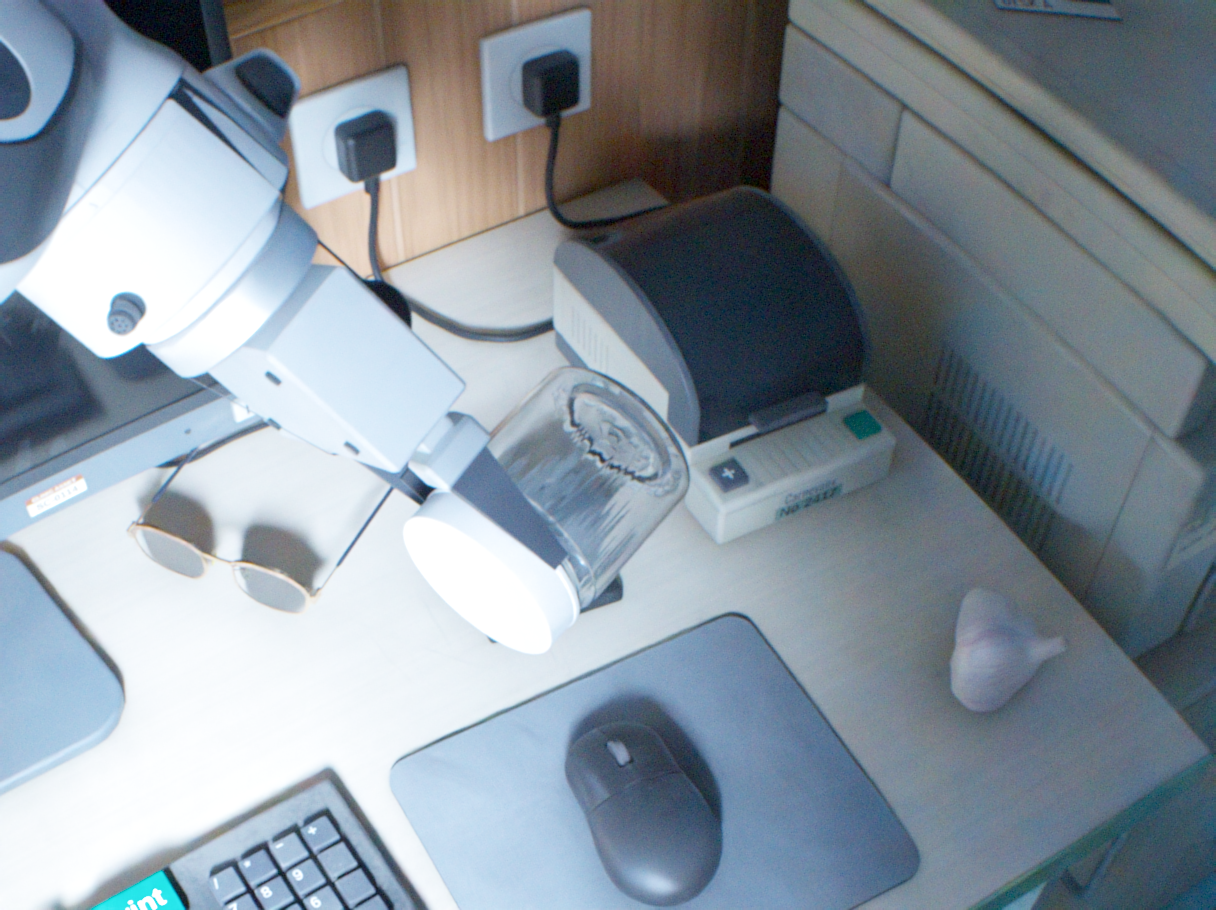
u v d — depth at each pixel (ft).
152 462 2.739
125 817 2.793
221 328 1.491
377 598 2.979
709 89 3.432
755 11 3.279
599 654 2.884
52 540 3.116
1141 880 4.501
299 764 2.818
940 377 3.275
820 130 3.167
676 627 2.901
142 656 2.957
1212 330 2.436
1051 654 2.647
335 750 2.826
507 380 3.234
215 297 1.469
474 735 2.804
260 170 1.415
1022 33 2.607
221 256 1.409
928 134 2.852
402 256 3.453
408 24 2.905
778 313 2.906
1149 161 2.402
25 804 2.822
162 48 1.373
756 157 3.704
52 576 3.070
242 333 1.498
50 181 1.143
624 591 2.948
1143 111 2.478
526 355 3.267
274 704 2.882
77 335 1.510
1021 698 2.781
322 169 3.077
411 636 2.932
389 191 3.264
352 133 2.962
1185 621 3.234
